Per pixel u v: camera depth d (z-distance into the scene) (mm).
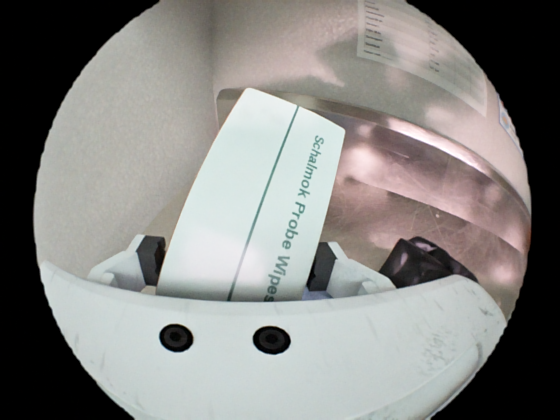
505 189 176
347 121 245
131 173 227
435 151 218
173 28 165
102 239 199
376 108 260
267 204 92
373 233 234
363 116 236
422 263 166
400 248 184
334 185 288
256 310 52
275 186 95
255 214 90
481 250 211
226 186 89
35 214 61
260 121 99
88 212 170
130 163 220
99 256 196
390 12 131
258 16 205
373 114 233
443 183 240
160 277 76
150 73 186
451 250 215
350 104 241
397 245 187
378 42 185
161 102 231
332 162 106
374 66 217
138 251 78
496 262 192
